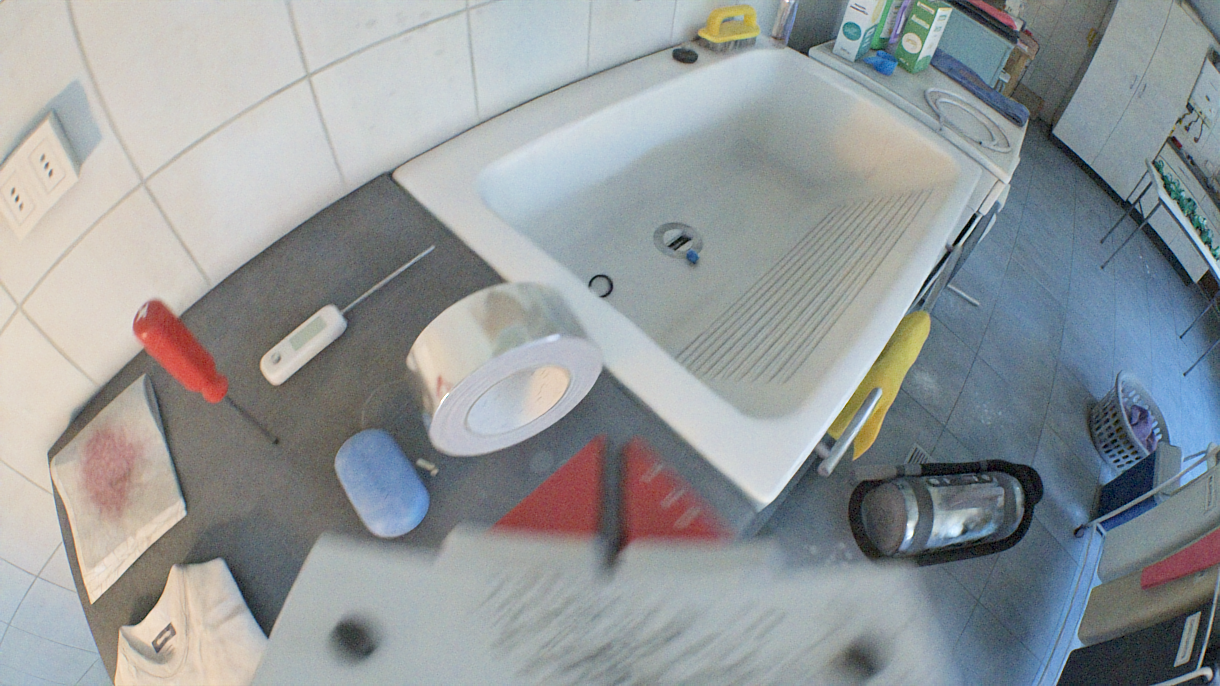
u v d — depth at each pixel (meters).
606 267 0.850
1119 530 0.977
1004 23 1.611
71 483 0.302
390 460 0.358
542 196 0.683
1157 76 1.583
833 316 0.542
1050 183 2.449
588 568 0.080
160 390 0.393
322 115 0.451
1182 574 0.530
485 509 0.374
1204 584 0.435
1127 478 1.150
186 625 0.267
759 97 0.919
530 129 0.624
